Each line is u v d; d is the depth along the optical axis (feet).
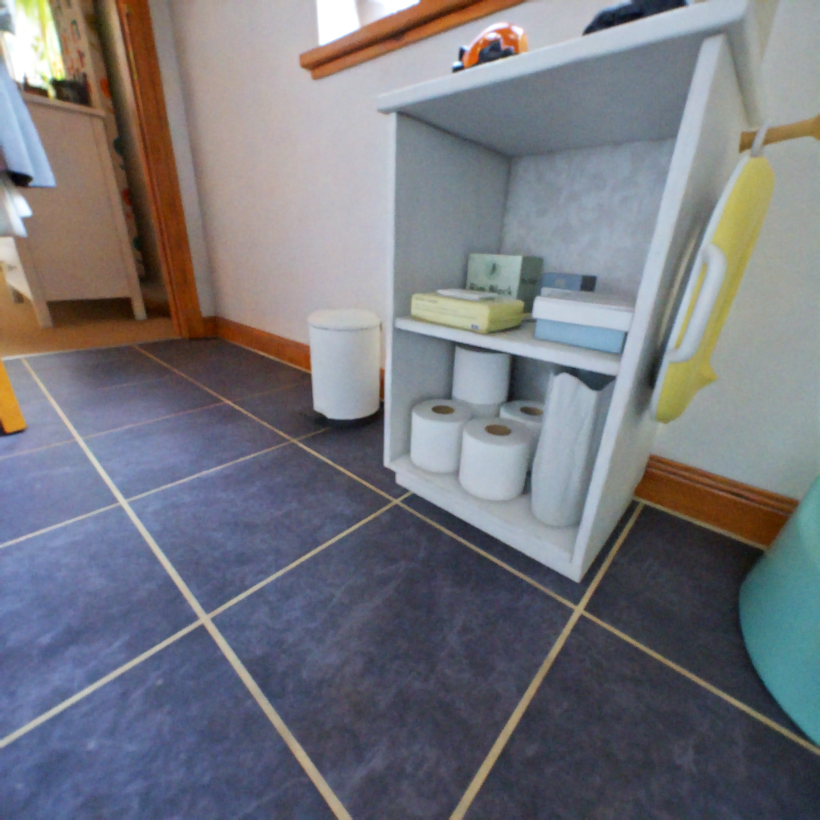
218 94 4.486
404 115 1.743
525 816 1.073
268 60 3.783
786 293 1.848
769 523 2.079
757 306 1.927
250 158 4.405
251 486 2.449
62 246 6.033
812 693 1.275
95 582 1.727
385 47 2.855
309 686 1.363
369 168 3.311
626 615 1.687
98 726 1.225
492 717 1.297
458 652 1.501
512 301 1.856
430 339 2.338
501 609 1.690
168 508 2.217
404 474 2.324
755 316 1.942
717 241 1.155
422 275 2.125
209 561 1.868
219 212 5.189
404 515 2.252
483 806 1.088
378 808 1.075
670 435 2.334
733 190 1.146
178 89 4.981
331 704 1.313
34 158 3.146
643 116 1.630
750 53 1.109
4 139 2.798
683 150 1.110
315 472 2.630
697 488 2.261
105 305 8.299
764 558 1.720
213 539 2.005
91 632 1.511
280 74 3.724
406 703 1.326
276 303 4.852
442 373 2.533
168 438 2.985
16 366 4.387
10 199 3.119
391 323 2.060
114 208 6.353
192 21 4.444
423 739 1.231
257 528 2.096
